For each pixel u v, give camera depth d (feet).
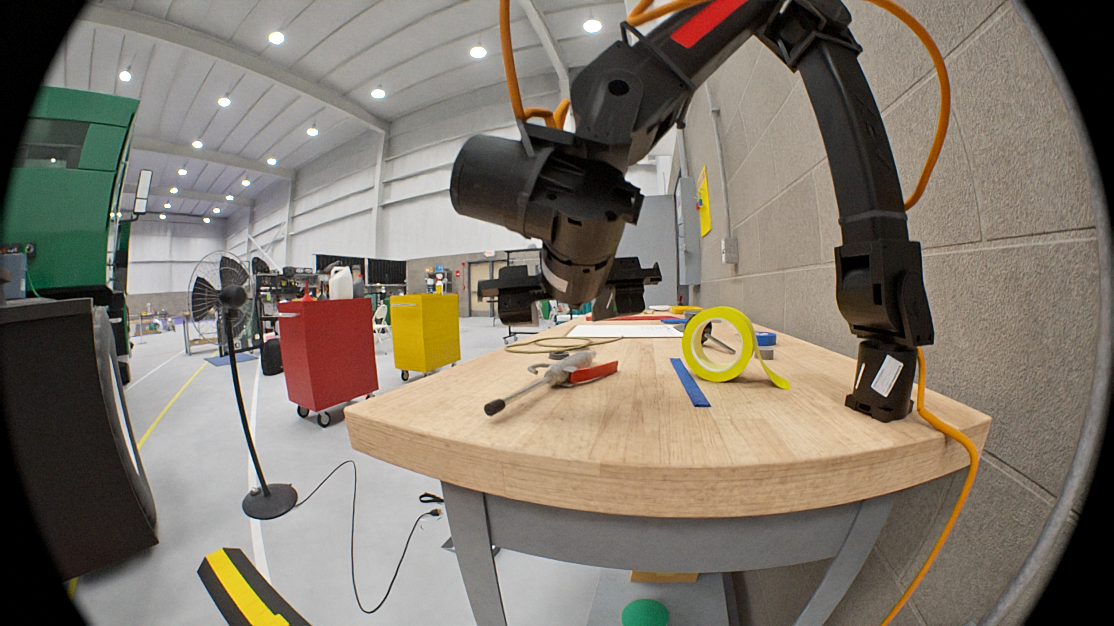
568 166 0.615
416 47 26.659
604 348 1.839
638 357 1.562
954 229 0.485
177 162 27.501
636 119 0.543
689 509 0.549
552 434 0.725
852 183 0.544
